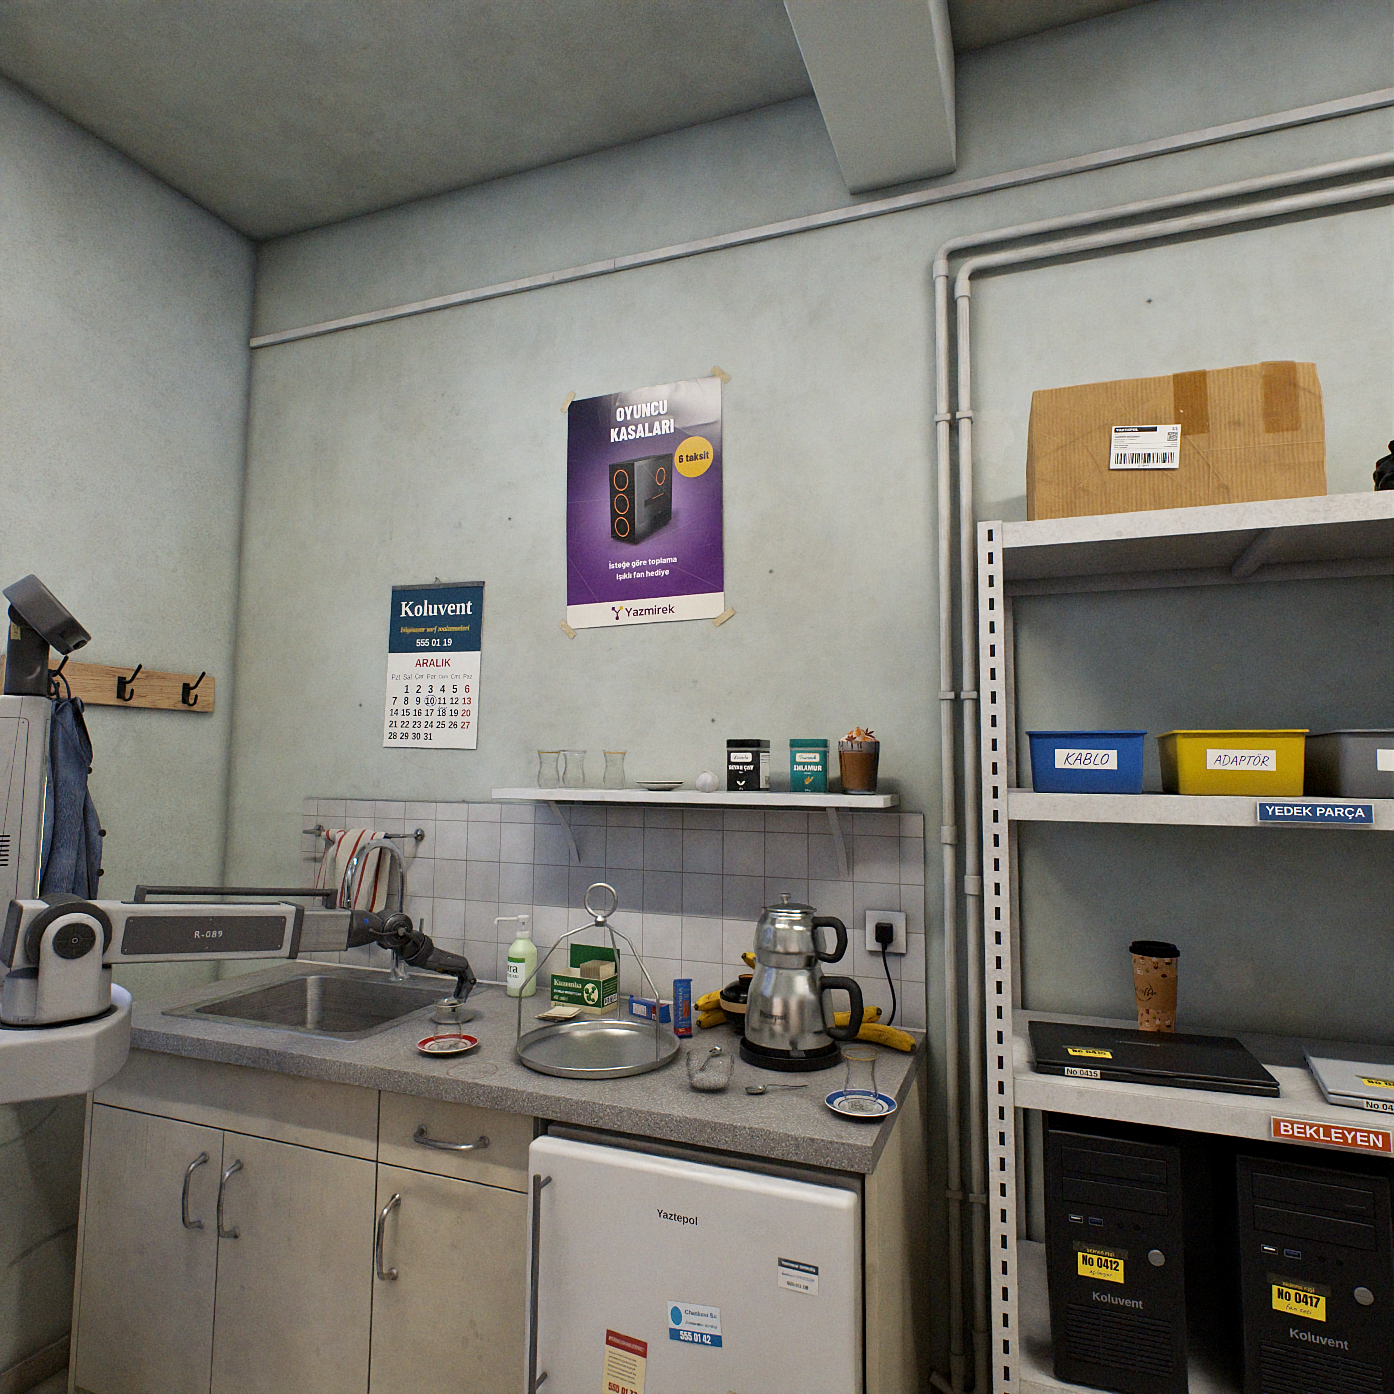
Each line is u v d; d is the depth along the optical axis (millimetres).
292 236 2733
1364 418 1682
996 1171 1387
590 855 2182
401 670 2442
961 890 1873
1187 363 1799
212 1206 1785
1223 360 1776
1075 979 1781
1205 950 1704
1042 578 1846
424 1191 1610
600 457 2272
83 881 2087
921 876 1895
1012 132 1965
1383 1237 1221
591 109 2203
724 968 2036
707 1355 1339
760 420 2124
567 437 2316
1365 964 1612
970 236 1942
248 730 2631
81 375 2265
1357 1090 1283
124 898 2339
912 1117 1667
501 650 2335
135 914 1467
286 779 2563
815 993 1652
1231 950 1688
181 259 2538
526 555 2331
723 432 2157
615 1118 1446
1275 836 1678
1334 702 1662
